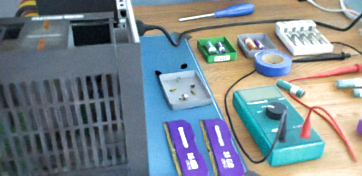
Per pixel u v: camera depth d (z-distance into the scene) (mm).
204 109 626
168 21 929
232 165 510
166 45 818
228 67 745
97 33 567
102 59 386
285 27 840
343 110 630
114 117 489
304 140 520
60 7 668
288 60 724
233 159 519
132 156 461
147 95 659
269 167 520
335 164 527
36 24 493
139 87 412
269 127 540
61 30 480
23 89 446
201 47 780
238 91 616
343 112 625
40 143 470
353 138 573
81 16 576
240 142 562
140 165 471
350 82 678
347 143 488
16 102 456
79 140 474
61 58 377
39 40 456
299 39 813
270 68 703
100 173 462
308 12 976
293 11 982
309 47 780
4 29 492
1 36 473
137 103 422
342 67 722
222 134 562
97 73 393
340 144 561
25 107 399
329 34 868
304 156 523
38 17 571
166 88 674
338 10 960
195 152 530
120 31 473
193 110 623
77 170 456
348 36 859
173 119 603
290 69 727
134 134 444
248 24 911
